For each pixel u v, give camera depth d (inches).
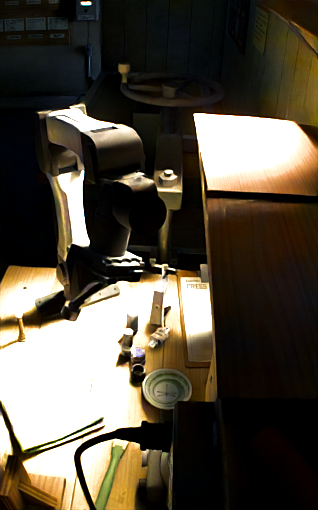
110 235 25.24
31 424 30.34
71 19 163.80
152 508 26.17
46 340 36.11
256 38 62.24
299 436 12.76
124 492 27.00
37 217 116.82
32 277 43.85
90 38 168.80
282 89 48.01
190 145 73.32
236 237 19.79
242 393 13.17
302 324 15.60
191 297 42.19
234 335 15.10
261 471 11.83
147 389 33.22
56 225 73.39
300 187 23.96
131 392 33.59
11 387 32.65
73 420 30.68
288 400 13.86
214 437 13.62
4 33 165.26
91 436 30.30
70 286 27.93
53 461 28.48
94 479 27.63
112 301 41.64
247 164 25.91
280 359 14.28
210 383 16.28
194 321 39.68
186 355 36.59
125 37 104.67
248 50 70.10
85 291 27.06
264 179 24.47
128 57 107.91
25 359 34.79
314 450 12.35
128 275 25.74
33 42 167.88
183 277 44.48
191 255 53.47
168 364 35.96
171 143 46.18
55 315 39.51
